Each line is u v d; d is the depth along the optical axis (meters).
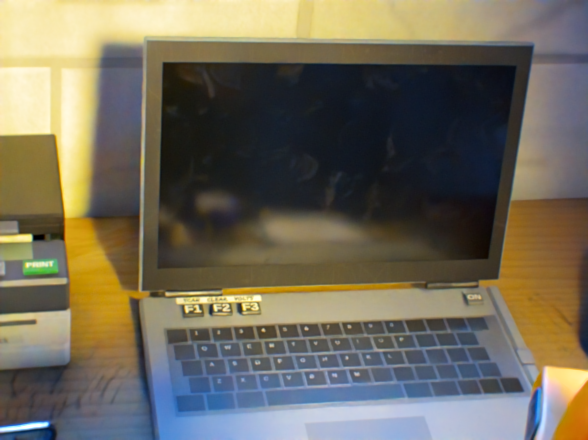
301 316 1.023
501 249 1.075
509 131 1.028
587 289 1.133
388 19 1.091
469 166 1.033
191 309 1.003
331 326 1.014
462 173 1.034
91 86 1.064
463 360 1.000
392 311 1.043
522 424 0.950
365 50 0.969
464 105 1.008
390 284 1.103
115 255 1.088
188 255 1.009
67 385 0.949
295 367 0.970
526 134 1.213
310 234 1.026
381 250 1.048
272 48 0.952
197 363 0.958
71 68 1.049
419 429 0.931
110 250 1.093
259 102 0.967
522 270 1.145
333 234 1.031
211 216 0.999
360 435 0.918
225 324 1.003
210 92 0.955
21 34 1.016
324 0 1.063
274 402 0.934
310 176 1.004
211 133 0.969
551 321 1.088
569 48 1.159
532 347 1.055
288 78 0.964
